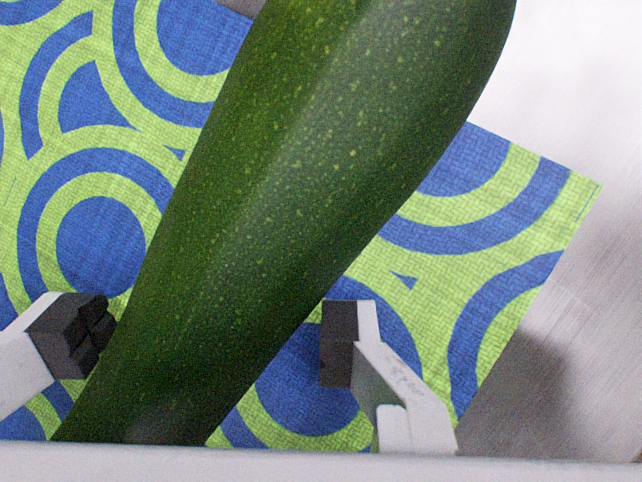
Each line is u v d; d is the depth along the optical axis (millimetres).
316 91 61
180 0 123
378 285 113
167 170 125
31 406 137
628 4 101
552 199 103
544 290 107
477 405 111
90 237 131
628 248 102
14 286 137
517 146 105
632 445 103
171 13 123
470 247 108
